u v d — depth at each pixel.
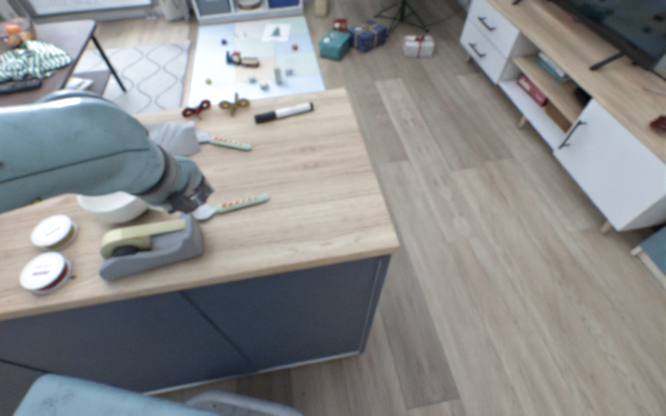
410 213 1.601
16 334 0.559
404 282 1.390
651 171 1.203
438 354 1.219
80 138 0.229
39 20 2.832
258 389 1.161
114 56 2.525
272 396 1.147
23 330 0.552
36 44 1.679
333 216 0.576
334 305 0.721
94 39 1.960
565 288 1.359
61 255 0.540
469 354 1.216
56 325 0.559
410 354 1.221
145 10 2.861
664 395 1.125
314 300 0.676
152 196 0.347
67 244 0.550
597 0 1.499
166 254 0.503
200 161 0.663
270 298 0.628
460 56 2.442
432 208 1.616
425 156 1.830
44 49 1.697
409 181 1.723
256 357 0.953
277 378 1.181
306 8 2.979
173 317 0.610
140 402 0.457
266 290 0.596
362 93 2.193
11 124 0.197
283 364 1.083
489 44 2.003
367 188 0.612
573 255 1.448
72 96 0.251
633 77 1.429
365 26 2.485
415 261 1.447
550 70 1.747
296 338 0.871
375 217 0.572
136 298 0.532
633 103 1.322
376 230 0.556
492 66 2.006
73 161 0.224
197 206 0.476
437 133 1.942
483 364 1.195
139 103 2.167
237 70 2.373
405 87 2.223
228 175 0.639
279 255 0.532
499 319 1.289
